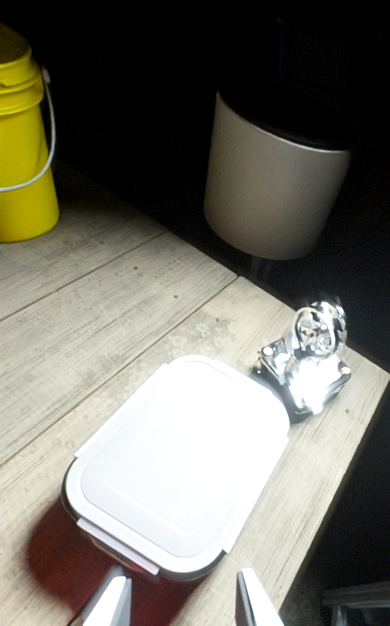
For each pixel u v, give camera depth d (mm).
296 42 1435
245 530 362
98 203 584
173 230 1838
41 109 2110
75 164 1937
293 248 634
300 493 400
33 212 475
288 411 458
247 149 504
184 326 489
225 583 330
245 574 113
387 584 756
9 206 447
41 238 507
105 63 2663
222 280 563
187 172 2194
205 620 311
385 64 1107
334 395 494
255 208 563
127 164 2067
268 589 337
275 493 392
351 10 3824
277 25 4040
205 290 540
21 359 398
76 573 304
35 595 289
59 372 402
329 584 1089
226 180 557
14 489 326
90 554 314
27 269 470
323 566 1113
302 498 397
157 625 300
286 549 362
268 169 513
